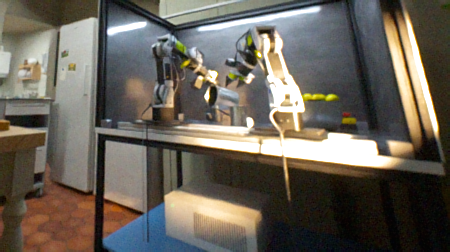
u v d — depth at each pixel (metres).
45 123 2.444
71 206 2.068
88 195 2.312
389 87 0.892
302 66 1.467
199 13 2.080
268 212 1.202
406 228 1.300
